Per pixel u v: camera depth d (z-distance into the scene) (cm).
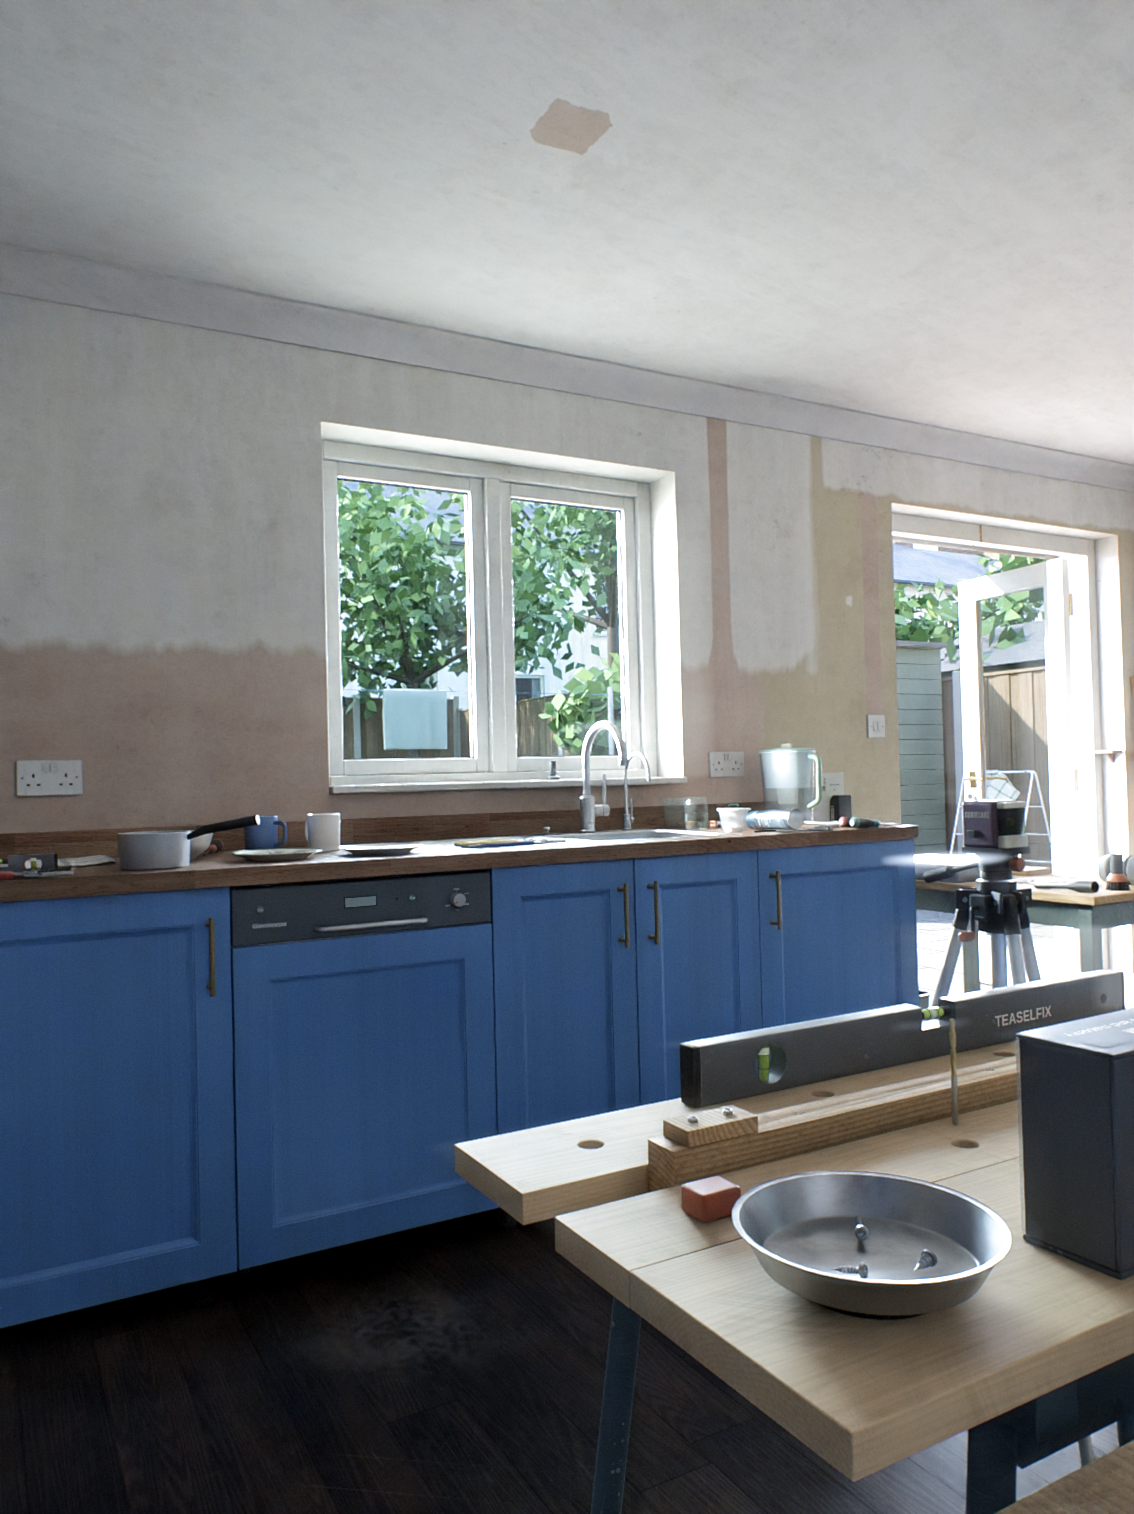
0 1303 200.3
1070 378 359.8
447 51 190.7
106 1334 213.0
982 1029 109.3
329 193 235.6
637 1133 85.8
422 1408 185.2
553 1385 191.2
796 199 243.0
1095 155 228.4
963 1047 107.9
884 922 314.2
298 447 295.0
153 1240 214.5
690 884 280.1
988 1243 59.0
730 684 365.7
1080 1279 59.5
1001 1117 87.4
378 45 188.7
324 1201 231.4
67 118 207.0
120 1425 182.4
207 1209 218.8
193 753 279.3
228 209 241.1
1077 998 116.8
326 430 305.9
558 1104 259.9
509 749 343.0
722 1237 66.1
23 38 184.7
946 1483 162.3
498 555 340.7
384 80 198.2
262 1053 224.9
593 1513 86.5
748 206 245.4
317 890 231.5
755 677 371.1
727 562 366.4
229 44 187.5
